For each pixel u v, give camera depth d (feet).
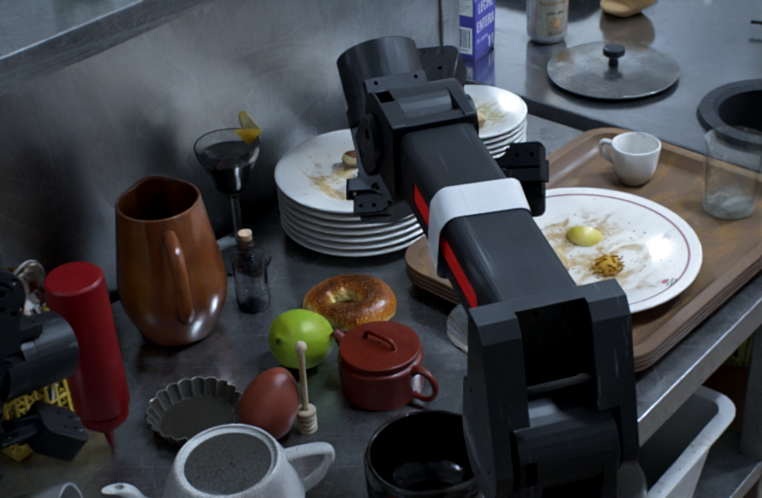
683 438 5.437
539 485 2.267
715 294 4.518
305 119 5.444
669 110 5.984
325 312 4.635
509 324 2.168
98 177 4.655
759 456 5.753
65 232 4.622
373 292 4.677
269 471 3.675
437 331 4.625
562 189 5.135
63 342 3.498
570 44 6.663
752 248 4.836
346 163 5.183
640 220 4.954
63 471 4.099
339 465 4.056
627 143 5.338
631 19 6.893
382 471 3.853
